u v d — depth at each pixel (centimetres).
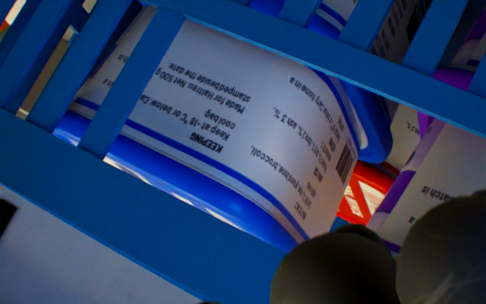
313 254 10.7
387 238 26.7
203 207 30.8
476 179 26.6
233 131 29.4
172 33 27.5
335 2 30.3
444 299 8.4
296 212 32.2
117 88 27.4
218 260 24.5
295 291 10.5
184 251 24.8
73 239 84.0
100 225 25.9
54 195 26.7
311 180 32.6
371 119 34.6
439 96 24.3
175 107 30.2
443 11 25.2
